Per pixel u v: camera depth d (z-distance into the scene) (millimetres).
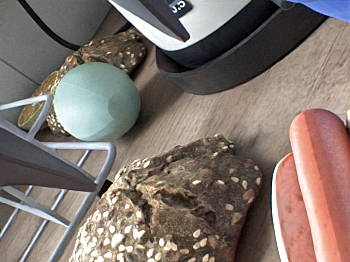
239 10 307
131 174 277
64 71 508
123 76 402
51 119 517
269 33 301
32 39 654
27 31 651
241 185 250
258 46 307
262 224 245
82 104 389
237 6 306
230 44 323
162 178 263
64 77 412
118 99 385
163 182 258
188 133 349
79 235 293
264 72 319
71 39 676
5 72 639
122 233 252
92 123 391
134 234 246
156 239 240
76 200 429
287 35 302
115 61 485
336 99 255
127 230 250
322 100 262
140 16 187
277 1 260
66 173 175
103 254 256
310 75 282
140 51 490
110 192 268
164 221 244
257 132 289
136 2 170
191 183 253
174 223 242
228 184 251
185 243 236
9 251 482
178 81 360
